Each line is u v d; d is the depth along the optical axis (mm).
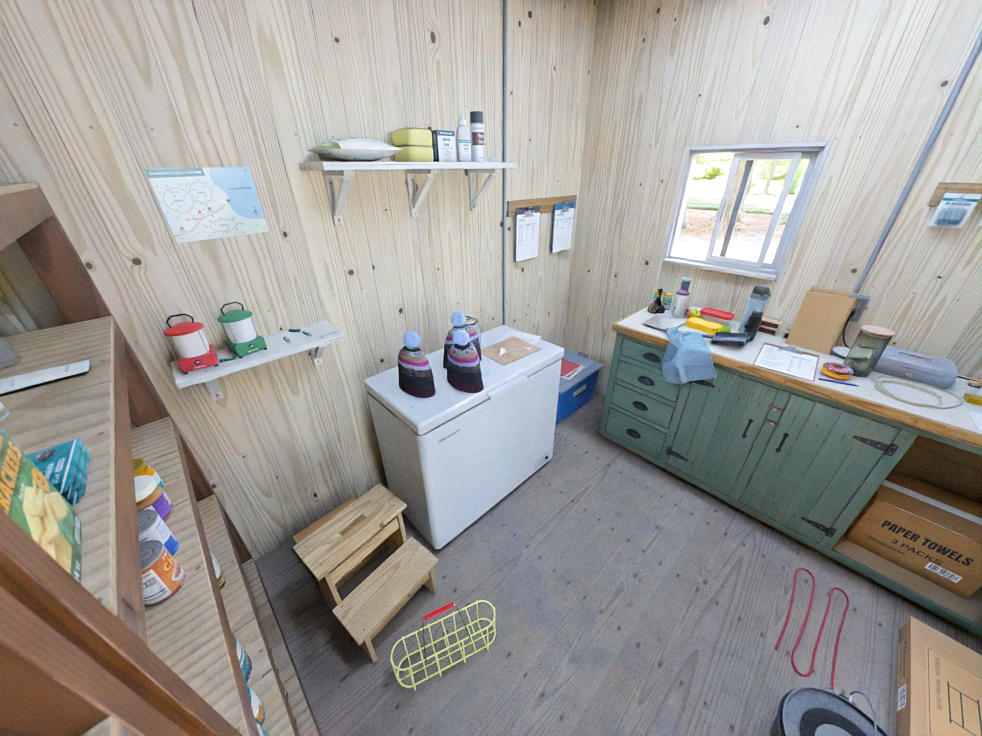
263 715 833
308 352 1585
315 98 1278
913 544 1534
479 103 1740
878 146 1478
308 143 1312
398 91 1464
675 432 2052
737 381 1714
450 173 1765
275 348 1340
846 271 1681
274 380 1525
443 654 1414
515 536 1869
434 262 1884
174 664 610
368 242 1600
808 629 1476
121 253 1076
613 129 2215
